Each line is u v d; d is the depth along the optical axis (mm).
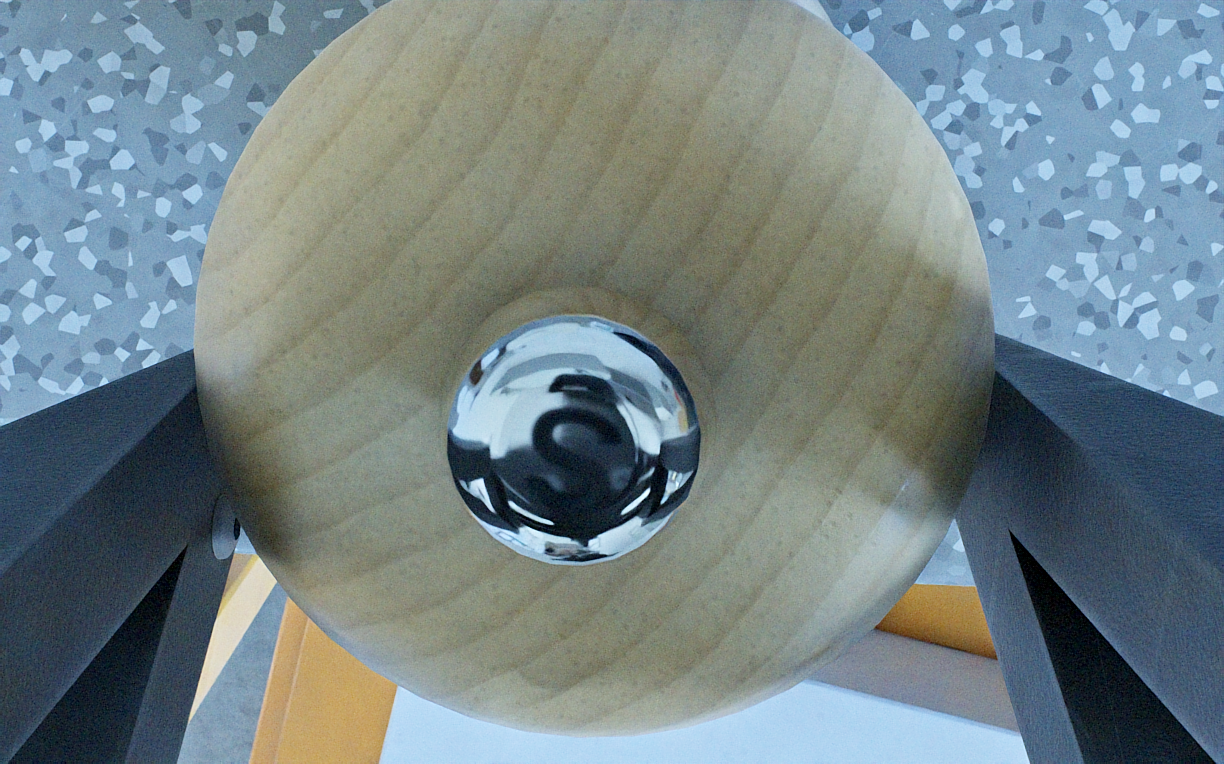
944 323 116
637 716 121
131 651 126
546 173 113
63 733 122
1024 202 278
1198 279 279
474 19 115
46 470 114
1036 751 128
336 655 1026
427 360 116
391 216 114
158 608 128
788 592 117
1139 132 275
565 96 112
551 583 118
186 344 287
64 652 109
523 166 113
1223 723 97
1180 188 277
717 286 114
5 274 286
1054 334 281
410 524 118
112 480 115
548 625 118
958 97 275
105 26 278
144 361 288
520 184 113
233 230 120
